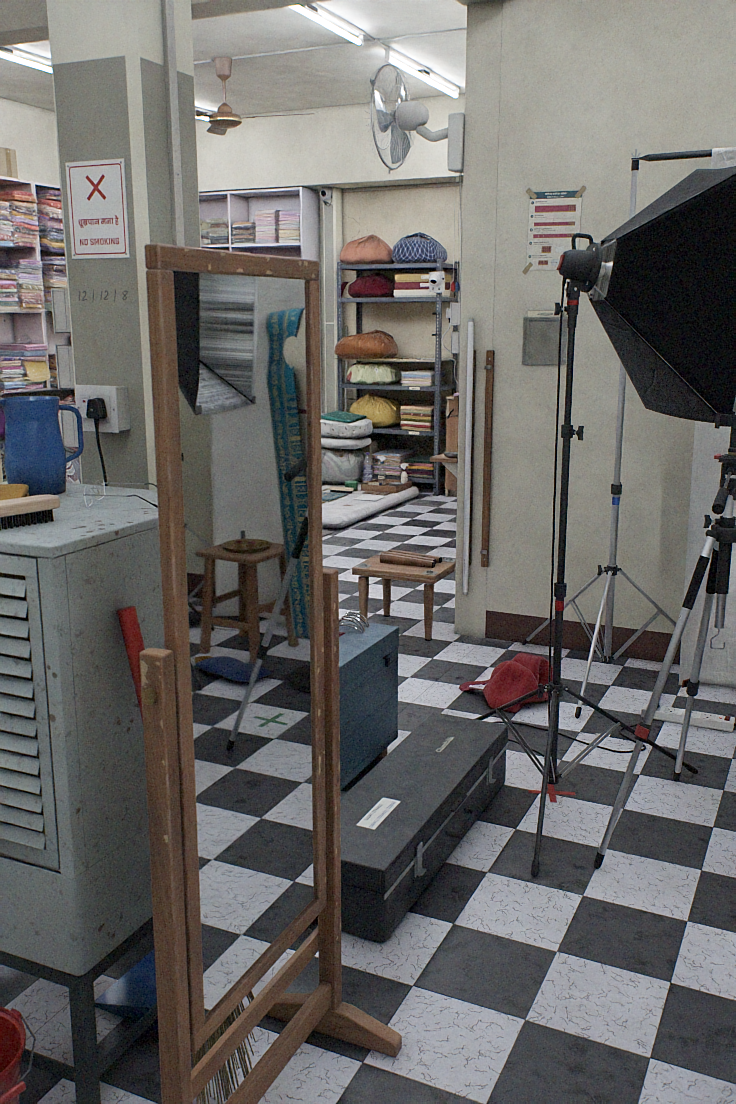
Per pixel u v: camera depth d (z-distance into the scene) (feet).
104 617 5.578
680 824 9.427
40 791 5.581
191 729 4.806
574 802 9.843
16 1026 5.775
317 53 20.752
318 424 5.675
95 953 5.798
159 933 4.842
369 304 27.781
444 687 12.880
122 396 6.945
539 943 7.644
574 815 9.588
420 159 25.251
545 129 13.051
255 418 5.105
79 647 5.415
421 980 7.220
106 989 7.137
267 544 5.332
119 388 6.909
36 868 5.677
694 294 8.612
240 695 5.229
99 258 6.869
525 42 12.943
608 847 9.017
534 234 13.366
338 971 6.585
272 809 5.662
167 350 4.360
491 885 8.413
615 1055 6.505
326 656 6.086
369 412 27.084
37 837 5.621
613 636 14.037
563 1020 6.820
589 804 9.804
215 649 4.971
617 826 9.386
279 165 26.904
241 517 5.073
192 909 4.967
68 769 5.430
